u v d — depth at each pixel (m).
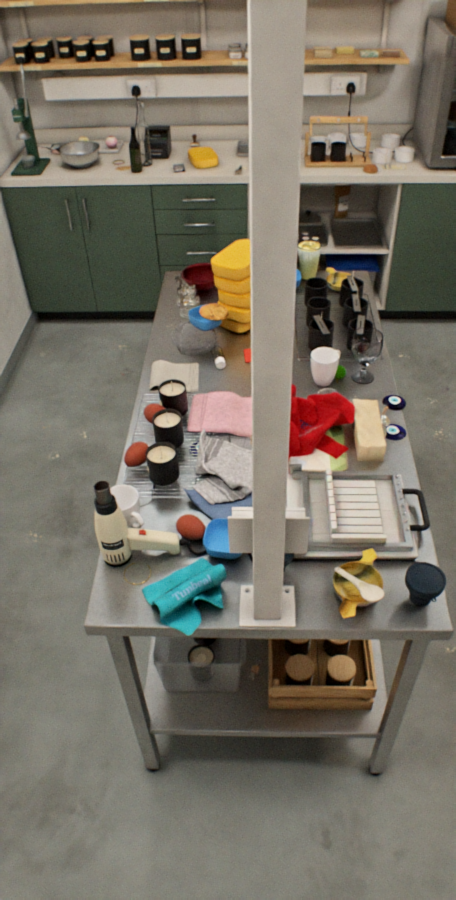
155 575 1.515
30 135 3.425
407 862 1.840
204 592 1.472
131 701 1.720
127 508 1.532
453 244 3.549
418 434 3.196
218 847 1.882
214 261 2.122
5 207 3.483
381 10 3.304
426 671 2.280
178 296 2.448
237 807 1.964
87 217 3.467
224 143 3.714
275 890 1.797
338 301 2.362
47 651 2.368
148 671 1.993
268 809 1.958
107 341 3.852
